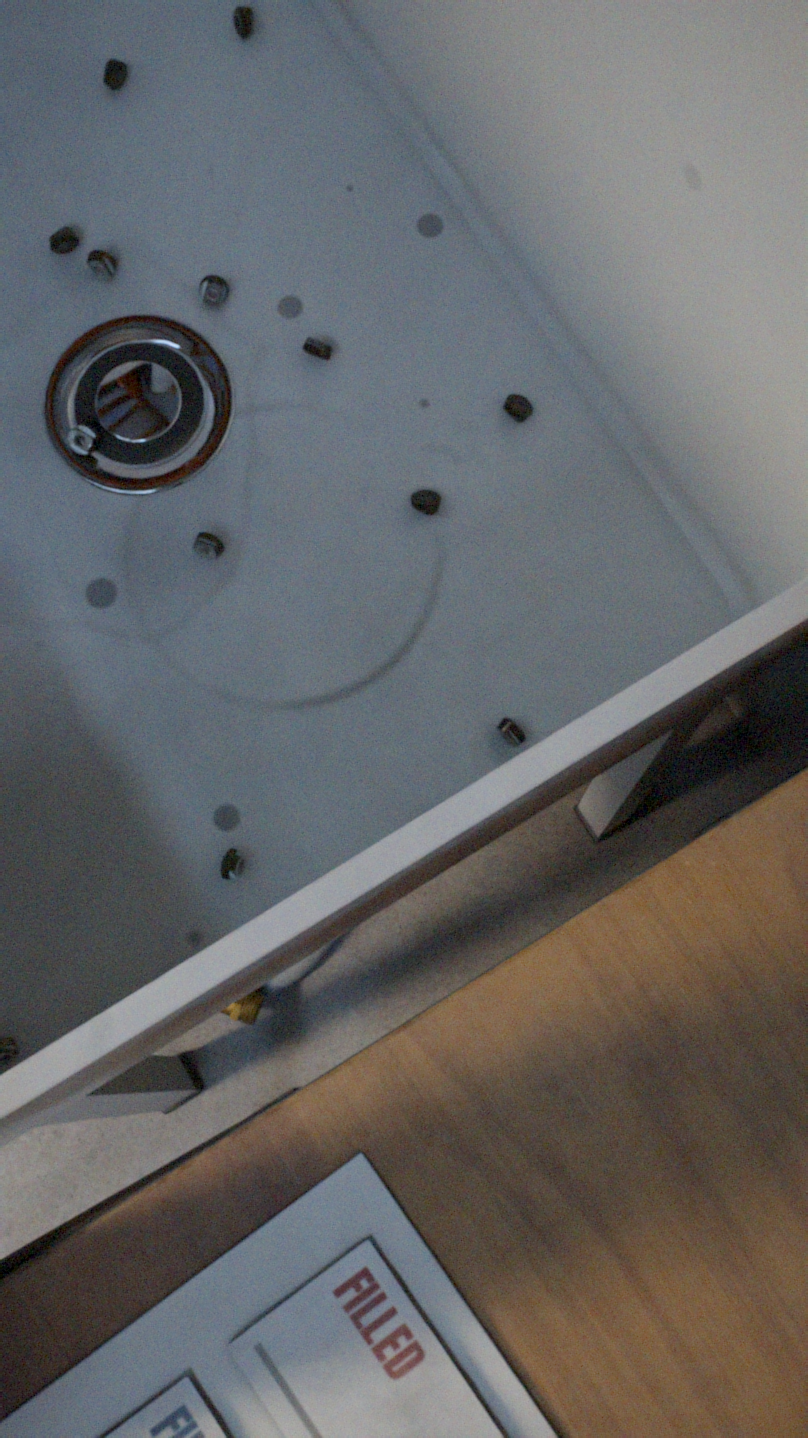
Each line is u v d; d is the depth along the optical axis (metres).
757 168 0.474
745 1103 0.307
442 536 0.658
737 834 0.319
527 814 0.549
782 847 0.318
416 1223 0.303
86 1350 0.298
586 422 0.669
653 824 1.185
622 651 0.647
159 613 0.652
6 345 0.679
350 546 0.658
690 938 0.314
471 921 1.170
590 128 0.557
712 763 1.194
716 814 1.186
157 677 0.646
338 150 0.698
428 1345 0.295
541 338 0.678
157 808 0.634
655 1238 0.302
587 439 0.667
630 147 0.538
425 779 0.636
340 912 0.346
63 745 0.640
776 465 0.566
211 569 0.656
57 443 0.668
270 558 0.657
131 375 0.672
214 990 0.340
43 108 0.704
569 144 0.578
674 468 0.649
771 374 0.534
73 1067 0.310
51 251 0.689
